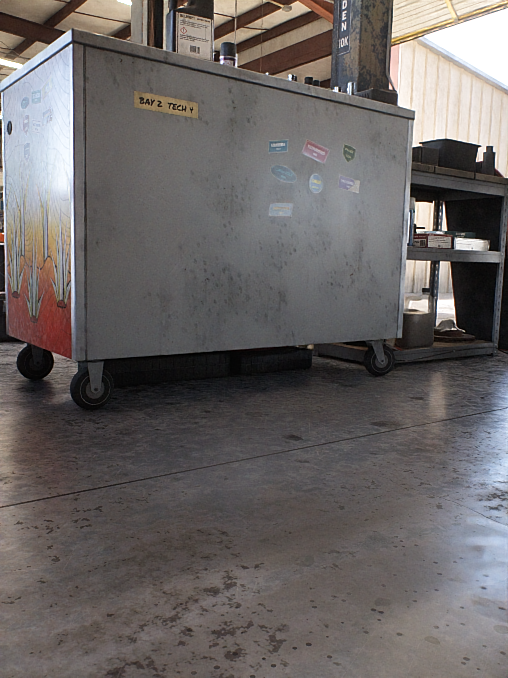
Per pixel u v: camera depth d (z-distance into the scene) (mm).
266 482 1415
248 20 10640
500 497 1364
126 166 1926
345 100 2399
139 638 824
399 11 8598
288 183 2293
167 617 874
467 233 3439
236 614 886
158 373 2485
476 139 11385
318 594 945
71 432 1770
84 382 1989
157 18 6876
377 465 1556
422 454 1657
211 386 2462
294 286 2364
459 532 1179
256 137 2189
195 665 772
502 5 7662
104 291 1930
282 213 2292
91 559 1034
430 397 2372
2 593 923
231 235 2175
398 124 2587
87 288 1898
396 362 3050
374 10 4191
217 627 853
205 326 2156
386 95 2589
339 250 2476
